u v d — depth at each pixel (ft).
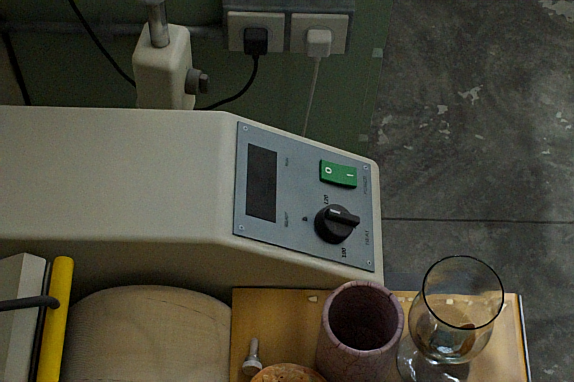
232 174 3.215
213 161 3.216
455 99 7.536
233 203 3.164
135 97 5.532
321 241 3.267
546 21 7.963
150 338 3.091
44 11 4.914
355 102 5.558
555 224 7.012
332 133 5.828
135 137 3.252
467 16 7.960
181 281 3.316
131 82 5.194
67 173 3.173
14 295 2.978
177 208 3.122
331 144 5.929
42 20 4.972
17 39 5.102
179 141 3.250
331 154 3.467
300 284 3.330
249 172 3.238
